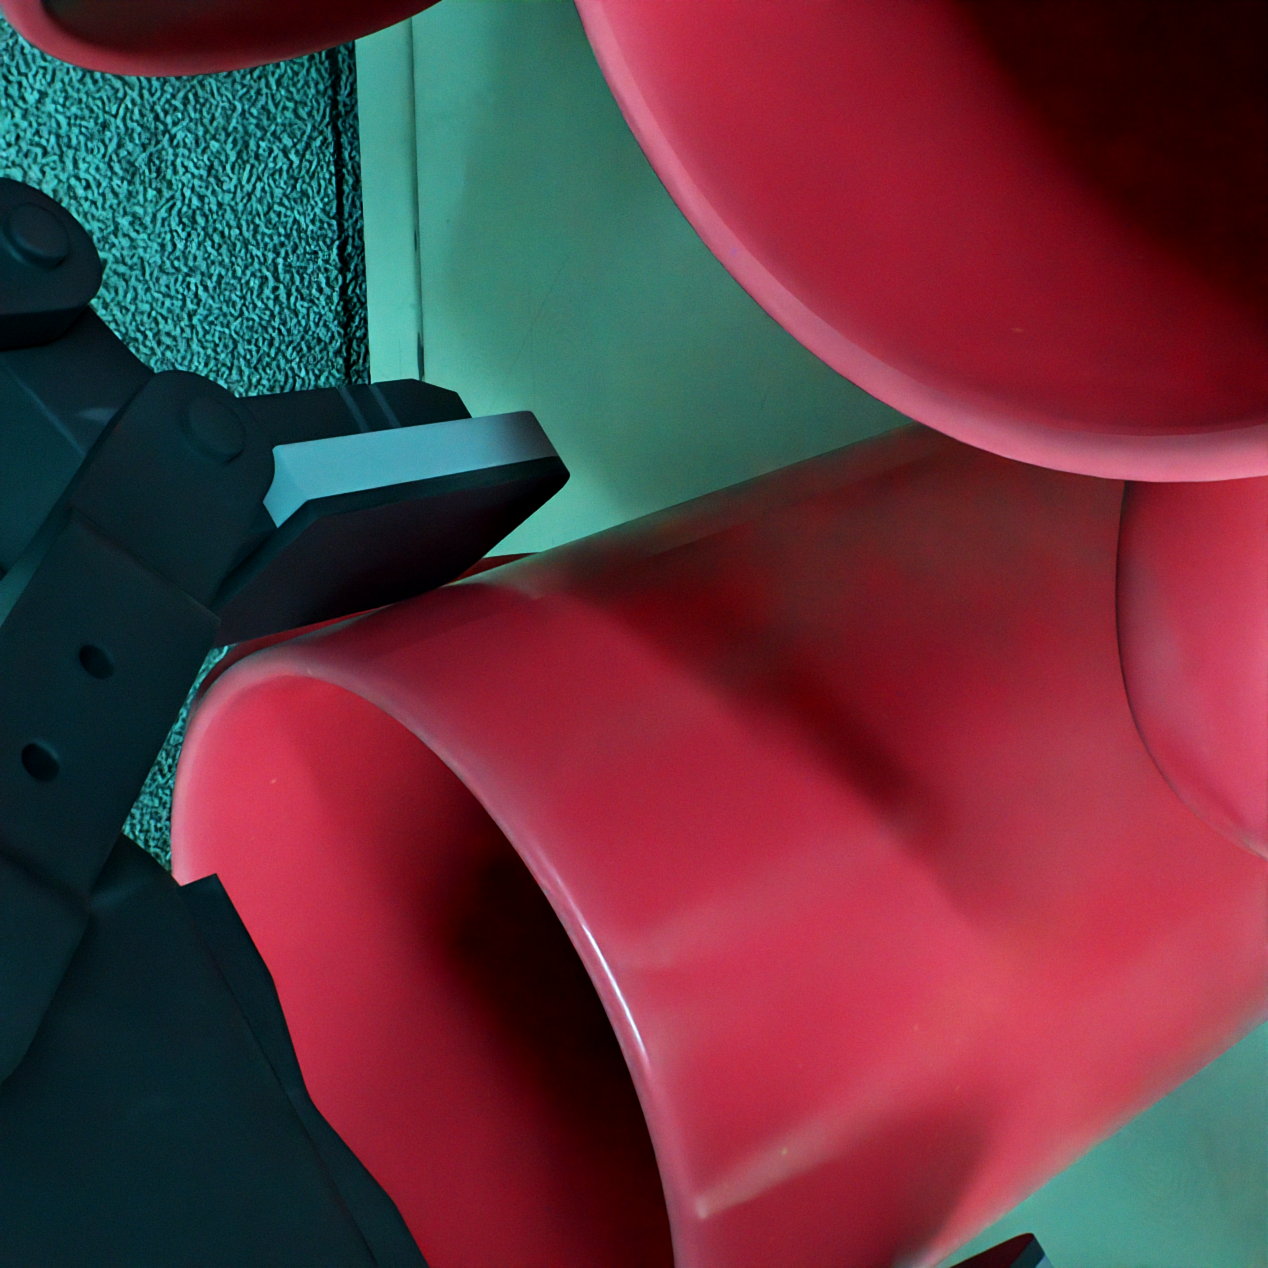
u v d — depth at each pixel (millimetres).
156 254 345
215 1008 122
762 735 171
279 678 190
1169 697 121
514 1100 228
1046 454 106
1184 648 118
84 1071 113
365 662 170
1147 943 189
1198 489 115
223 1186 115
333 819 220
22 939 105
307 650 176
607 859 157
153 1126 114
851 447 224
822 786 170
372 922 226
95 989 117
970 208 131
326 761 215
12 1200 106
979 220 130
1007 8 145
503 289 303
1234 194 142
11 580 131
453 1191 219
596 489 299
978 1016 173
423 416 179
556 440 303
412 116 311
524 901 239
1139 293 126
